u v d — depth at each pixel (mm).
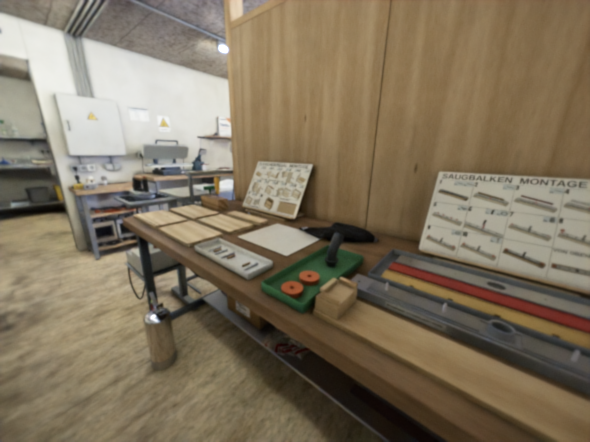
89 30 2324
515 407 323
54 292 1986
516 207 704
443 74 803
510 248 686
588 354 408
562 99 650
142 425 1043
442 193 826
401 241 949
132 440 990
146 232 1005
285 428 1038
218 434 1013
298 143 1254
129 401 1140
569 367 373
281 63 1221
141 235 1043
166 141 2956
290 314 514
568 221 637
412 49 845
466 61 759
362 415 898
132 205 1341
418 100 864
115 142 2736
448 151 837
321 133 1152
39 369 1300
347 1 954
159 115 3138
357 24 947
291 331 497
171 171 2918
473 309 505
